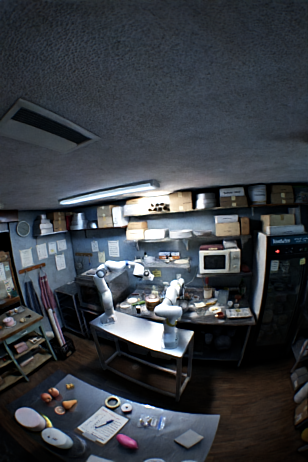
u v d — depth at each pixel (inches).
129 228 94.28
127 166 37.22
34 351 72.45
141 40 6.30
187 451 10.03
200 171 45.79
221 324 60.74
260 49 4.75
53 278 108.36
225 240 79.09
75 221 107.75
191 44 6.47
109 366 75.43
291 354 52.71
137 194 86.58
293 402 19.57
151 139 23.96
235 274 69.59
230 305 71.37
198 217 89.78
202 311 72.70
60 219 106.99
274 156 29.28
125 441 14.24
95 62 8.07
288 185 59.66
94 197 67.55
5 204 58.14
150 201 99.44
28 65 5.96
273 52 4.31
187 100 14.11
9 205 62.58
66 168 32.38
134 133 21.52
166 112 16.55
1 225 75.12
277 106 11.98
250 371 55.38
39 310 90.47
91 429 18.06
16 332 56.68
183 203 80.60
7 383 40.31
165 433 17.67
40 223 92.59
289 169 38.21
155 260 102.39
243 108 14.29
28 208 84.32
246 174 49.03
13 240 81.84
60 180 40.81
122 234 109.24
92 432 17.02
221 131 20.97
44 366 68.30
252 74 8.32
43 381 56.00
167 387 58.61
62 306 112.26
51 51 5.55
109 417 23.21
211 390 51.45
